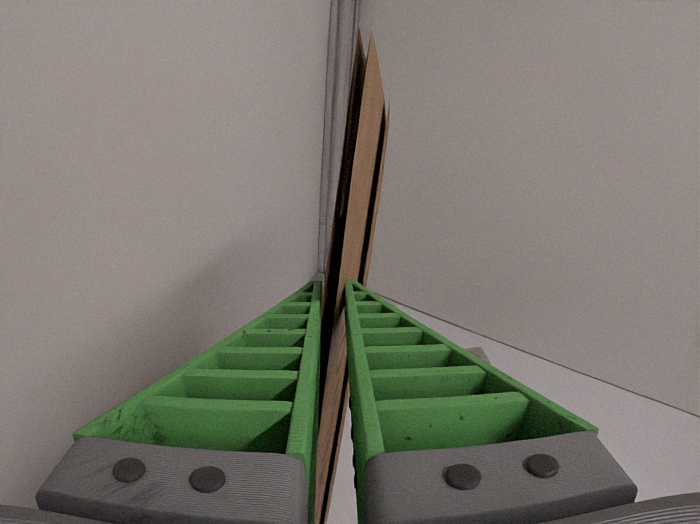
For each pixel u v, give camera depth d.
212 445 0.066
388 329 0.102
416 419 0.065
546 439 0.052
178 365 0.472
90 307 0.327
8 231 0.235
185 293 0.445
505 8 0.421
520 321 0.642
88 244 0.306
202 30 0.331
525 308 0.625
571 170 0.485
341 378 0.210
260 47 0.409
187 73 0.337
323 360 0.158
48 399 0.303
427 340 0.098
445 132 0.545
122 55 0.270
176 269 0.418
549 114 0.464
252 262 0.551
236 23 0.364
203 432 0.066
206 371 0.078
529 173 0.517
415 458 0.051
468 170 0.558
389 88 0.549
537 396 0.065
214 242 0.463
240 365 0.089
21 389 0.274
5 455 0.268
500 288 0.630
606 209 0.485
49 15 0.205
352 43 0.525
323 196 0.664
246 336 0.100
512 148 0.511
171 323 0.438
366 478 0.052
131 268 0.360
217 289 0.498
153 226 0.369
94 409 0.360
